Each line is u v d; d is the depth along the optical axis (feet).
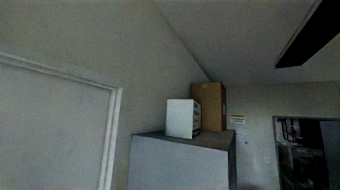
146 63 2.517
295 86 7.662
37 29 1.153
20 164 1.167
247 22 3.231
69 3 1.378
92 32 1.579
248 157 8.202
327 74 6.223
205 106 3.848
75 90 1.557
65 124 1.457
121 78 1.959
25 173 1.192
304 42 3.533
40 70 1.236
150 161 1.780
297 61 4.588
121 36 1.981
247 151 7.890
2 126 1.087
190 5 2.837
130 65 2.134
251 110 8.565
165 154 1.677
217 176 1.319
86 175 1.640
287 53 4.130
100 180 1.767
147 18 2.589
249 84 8.551
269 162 7.643
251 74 6.729
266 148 7.827
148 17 2.620
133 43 2.211
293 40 3.704
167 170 1.622
